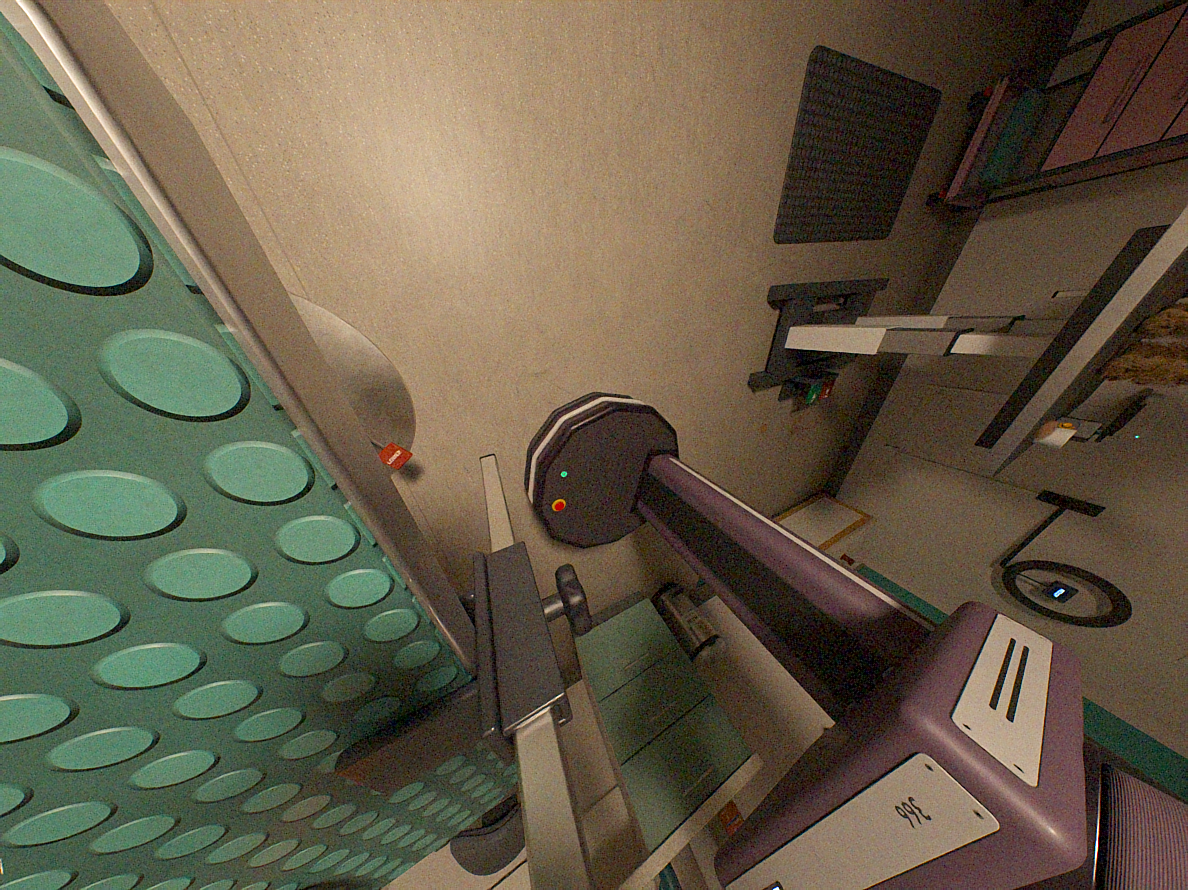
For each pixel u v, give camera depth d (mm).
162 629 78
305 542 84
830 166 1019
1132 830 168
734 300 1104
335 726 122
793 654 512
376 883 211
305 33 453
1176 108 882
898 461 2024
